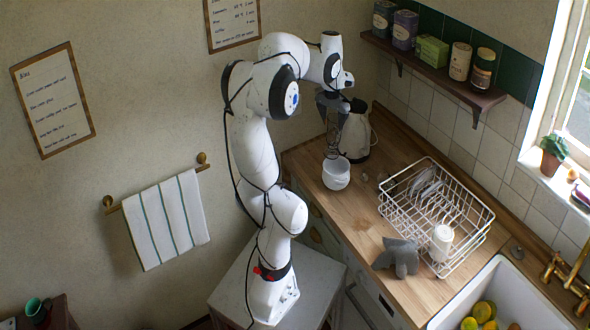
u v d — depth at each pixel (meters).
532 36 1.063
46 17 0.929
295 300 1.237
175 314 1.848
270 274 1.160
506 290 1.273
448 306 1.149
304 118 1.762
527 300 1.183
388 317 1.300
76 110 1.108
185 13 1.211
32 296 1.285
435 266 1.260
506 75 1.210
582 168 1.170
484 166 1.430
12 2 0.839
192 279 1.808
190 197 1.471
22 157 1.055
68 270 1.353
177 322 1.884
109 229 1.400
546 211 1.190
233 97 0.856
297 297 1.243
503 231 1.357
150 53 1.200
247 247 1.414
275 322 1.170
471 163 1.493
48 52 0.969
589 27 1.009
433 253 1.240
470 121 1.435
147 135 1.332
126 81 1.191
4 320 1.233
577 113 3.874
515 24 1.110
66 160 1.168
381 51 1.829
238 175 1.685
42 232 1.212
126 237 1.468
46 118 1.049
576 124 3.685
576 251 1.095
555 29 0.993
